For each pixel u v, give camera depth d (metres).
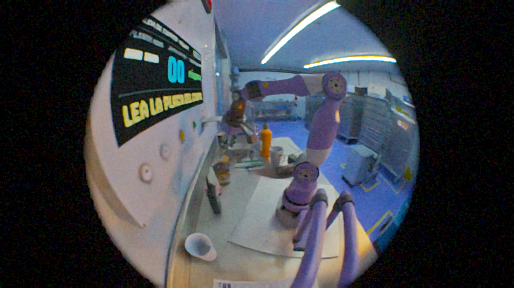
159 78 0.158
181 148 0.274
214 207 0.421
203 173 0.597
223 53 2.081
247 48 2.677
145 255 0.103
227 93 2.904
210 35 0.749
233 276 0.208
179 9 0.165
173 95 0.225
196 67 0.353
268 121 5.487
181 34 0.183
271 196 0.511
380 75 1.655
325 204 0.125
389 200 0.926
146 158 0.140
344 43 1.282
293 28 1.346
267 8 0.823
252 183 0.613
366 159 1.273
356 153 1.407
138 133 0.122
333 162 2.285
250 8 0.835
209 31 0.690
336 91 0.199
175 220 0.298
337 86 0.193
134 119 0.110
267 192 0.535
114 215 0.077
